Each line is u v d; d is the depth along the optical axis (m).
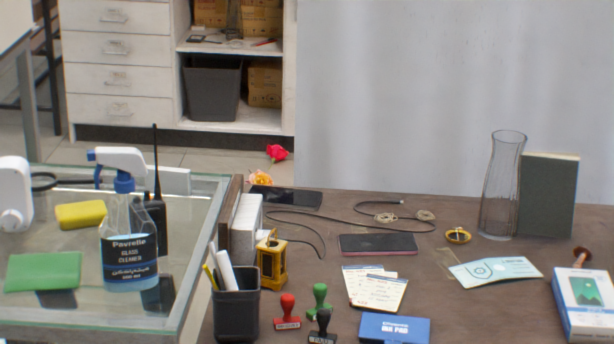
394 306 1.568
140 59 4.151
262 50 4.154
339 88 1.913
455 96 1.917
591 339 1.495
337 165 1.985
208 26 4.439
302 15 1.864
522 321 1.560
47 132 4.479
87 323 1.443
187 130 4.338
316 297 1.529
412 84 1.909
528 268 1.706
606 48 1.859
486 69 1.888
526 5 1.837
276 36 4.327
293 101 4.187
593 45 1.861
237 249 1.663
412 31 1.860
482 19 1.843
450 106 1.929
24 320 1.445
